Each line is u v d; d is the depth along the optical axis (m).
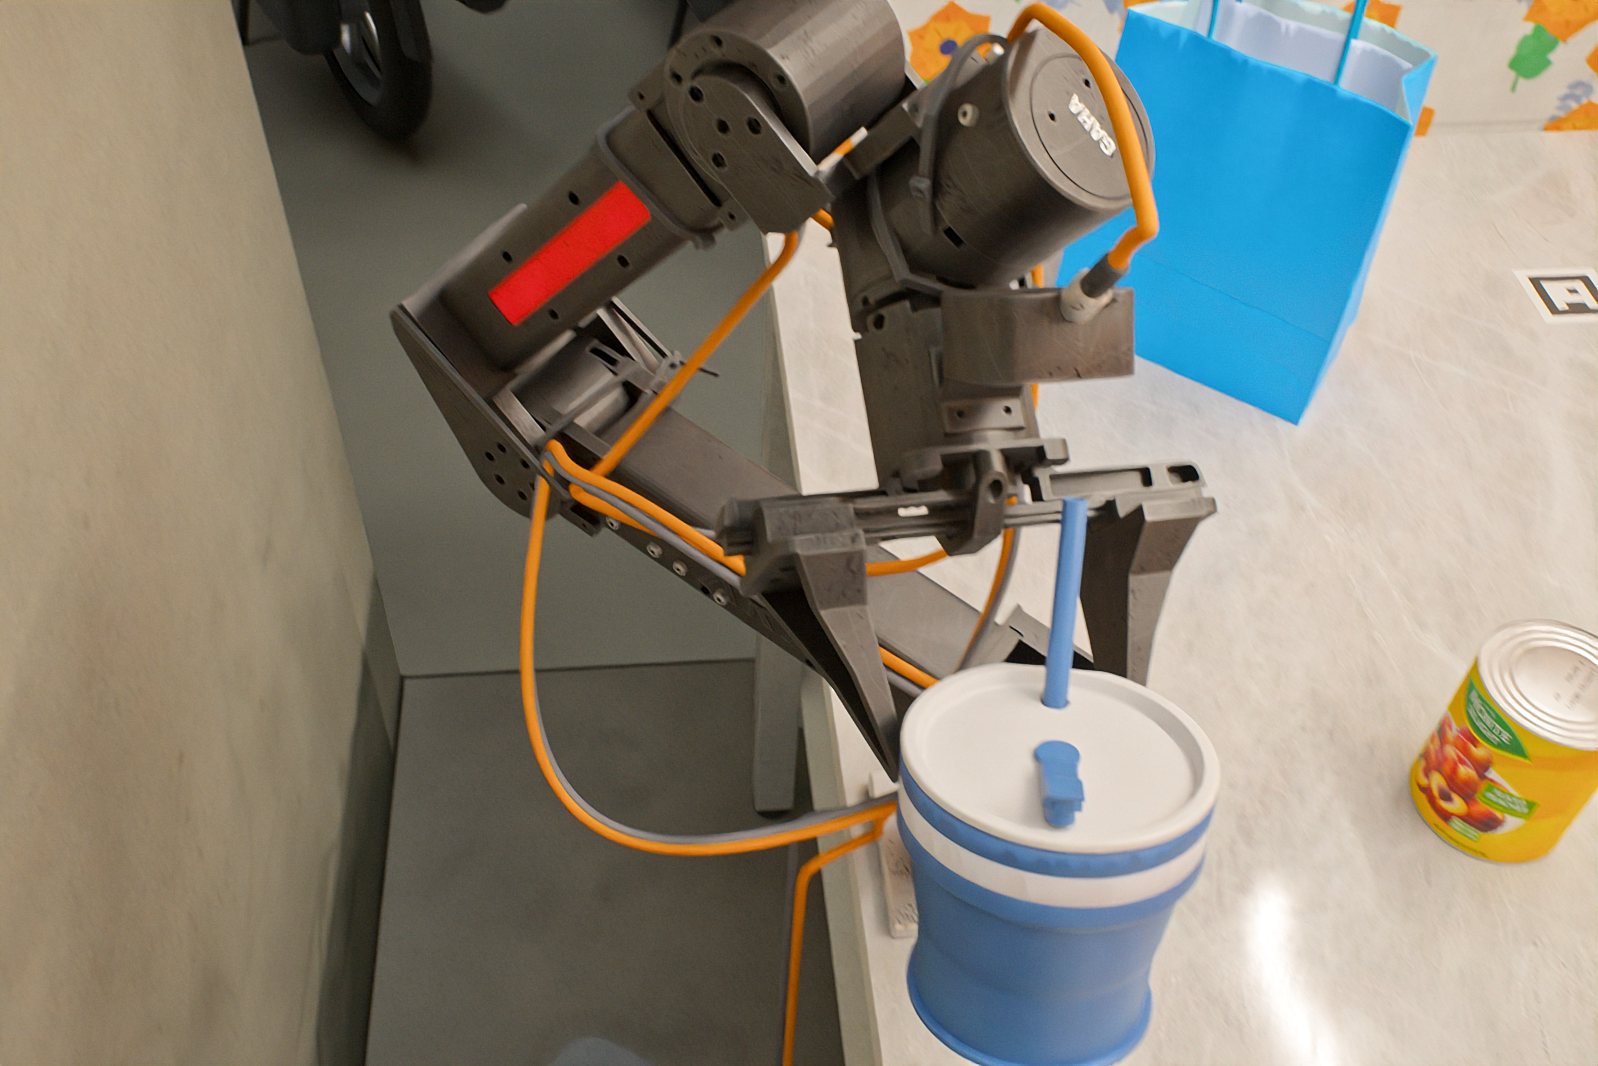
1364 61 0.917
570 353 0.724
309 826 1.383
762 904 1.701
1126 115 0.406
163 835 0.986
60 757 0.825
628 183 0.564
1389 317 1.068
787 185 0.506
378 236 2.687
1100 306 0.420
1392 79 0.909
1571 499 0.952
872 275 0.516
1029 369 0.428
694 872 1.726
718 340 0.627
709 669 1.920
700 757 1.830
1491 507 0.945
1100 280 0.407
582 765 1.818
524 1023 1.600
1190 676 0.849
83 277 0.890
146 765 0.959
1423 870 0.771
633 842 0.693
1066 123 0.465
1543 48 1.175
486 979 1.632
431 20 3.184
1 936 0.746
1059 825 0.432
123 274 0.958
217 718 1.114
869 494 0.510
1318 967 0.733
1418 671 0.857
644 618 2.124
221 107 1.202
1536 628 0.748
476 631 2.099
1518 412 1.005
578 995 1.623
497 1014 1.606
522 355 0.678
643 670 1.916
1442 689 0.849
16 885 0.765
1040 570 0.898
